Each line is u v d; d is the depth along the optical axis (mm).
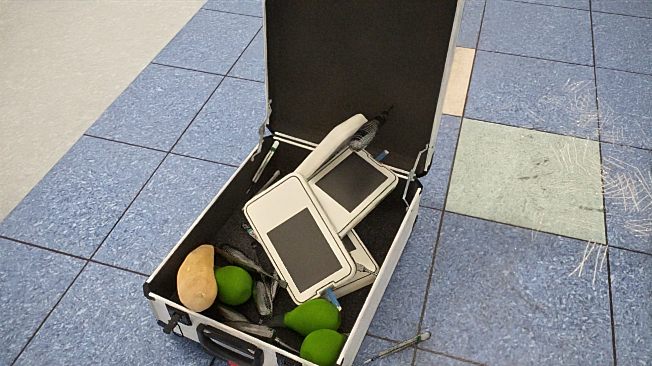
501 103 1328
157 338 900
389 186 942
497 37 1538
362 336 845
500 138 1239
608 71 1417
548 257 1006
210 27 1593
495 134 1248
